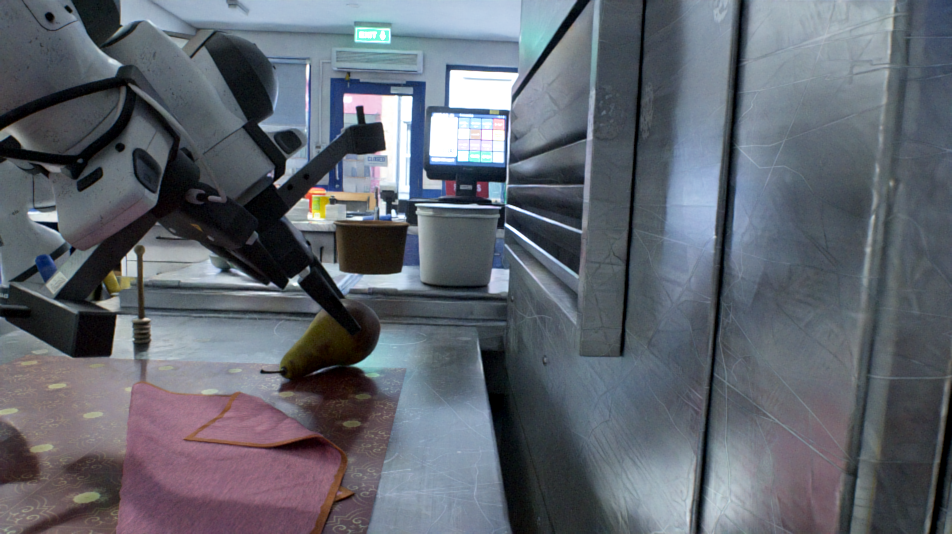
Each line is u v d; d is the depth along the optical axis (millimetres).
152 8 5806
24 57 384
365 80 6916
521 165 566
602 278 281
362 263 750
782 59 157
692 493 199
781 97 158
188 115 570
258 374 637
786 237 153
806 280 144
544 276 450
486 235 1040
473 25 6309
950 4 114
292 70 6950
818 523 135
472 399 593
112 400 545
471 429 520
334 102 6979
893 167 118
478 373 677
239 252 533
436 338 823
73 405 529
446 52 6935
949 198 118
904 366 122
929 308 120
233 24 6602
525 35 731
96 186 419
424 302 947
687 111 215
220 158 579
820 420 136
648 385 246
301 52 6889
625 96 272
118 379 601
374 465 443
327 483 408
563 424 418
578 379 376
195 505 372
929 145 117
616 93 272
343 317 628
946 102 116
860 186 125
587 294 281
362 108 620
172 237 2589
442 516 380
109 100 425
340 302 622
